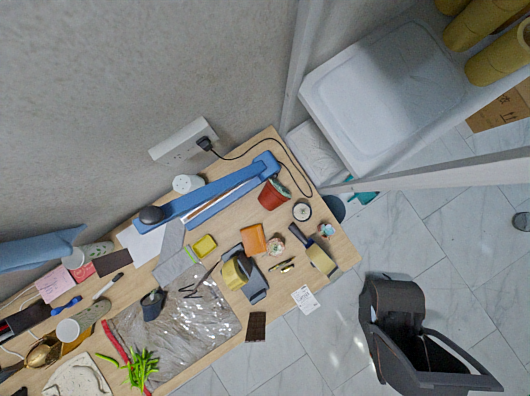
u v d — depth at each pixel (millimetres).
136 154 360
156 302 536
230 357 1304
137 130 306
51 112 205
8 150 214
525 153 146
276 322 1315
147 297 563
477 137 1374
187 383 1296
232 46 270
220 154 629
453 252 1335
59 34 156
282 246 539
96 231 582
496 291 1322
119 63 202
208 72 286
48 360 465
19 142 213
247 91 394
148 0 171
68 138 245
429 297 1321
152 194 586
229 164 611
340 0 318
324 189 661
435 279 1327
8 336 503
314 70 450
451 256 1334
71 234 438
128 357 581
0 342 502
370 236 1341
